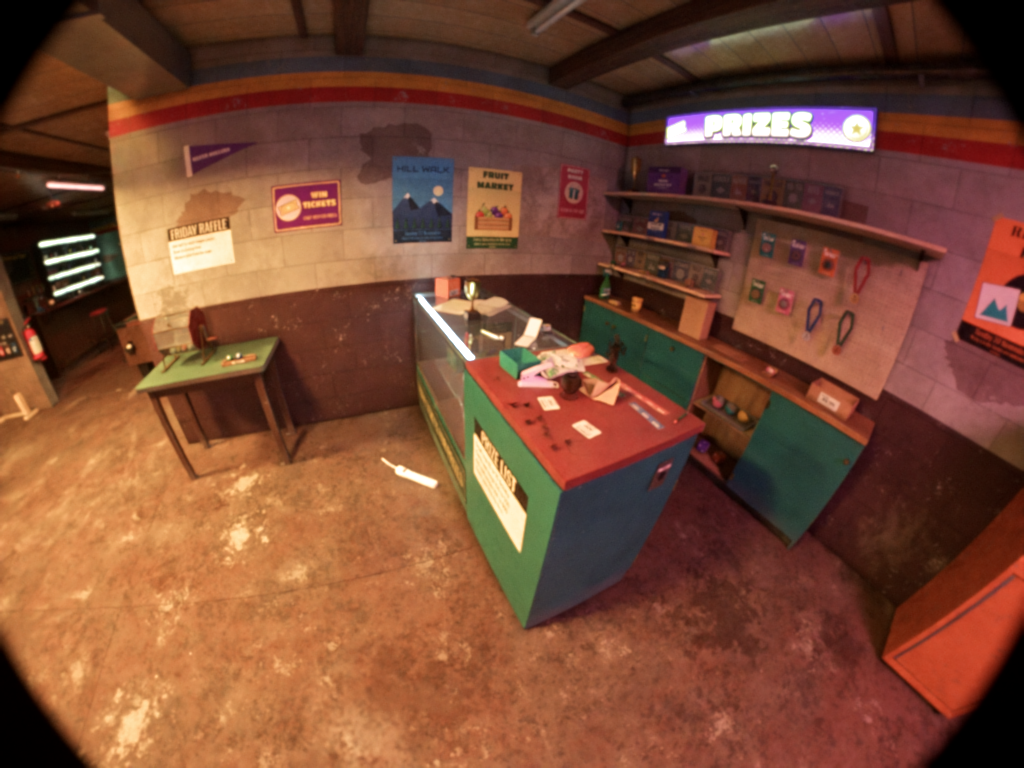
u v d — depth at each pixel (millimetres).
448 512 1713
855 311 1152
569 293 2832
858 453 1032
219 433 1961
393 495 1782
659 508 1095
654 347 2256
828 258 1205
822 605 1027
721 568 1363
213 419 1900
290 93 1278
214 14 675
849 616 917
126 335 2144
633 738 709
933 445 805
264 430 2139
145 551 1026
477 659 1017
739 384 1939
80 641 492
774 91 1167
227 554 1207
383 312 2208
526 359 1245
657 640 1068
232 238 1520
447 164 1922
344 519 1578
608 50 1323
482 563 1441
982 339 567
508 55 1665
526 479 887
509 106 1875
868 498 1129
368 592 1228
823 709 592
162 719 449
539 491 823
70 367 2513
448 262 2254
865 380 1145
